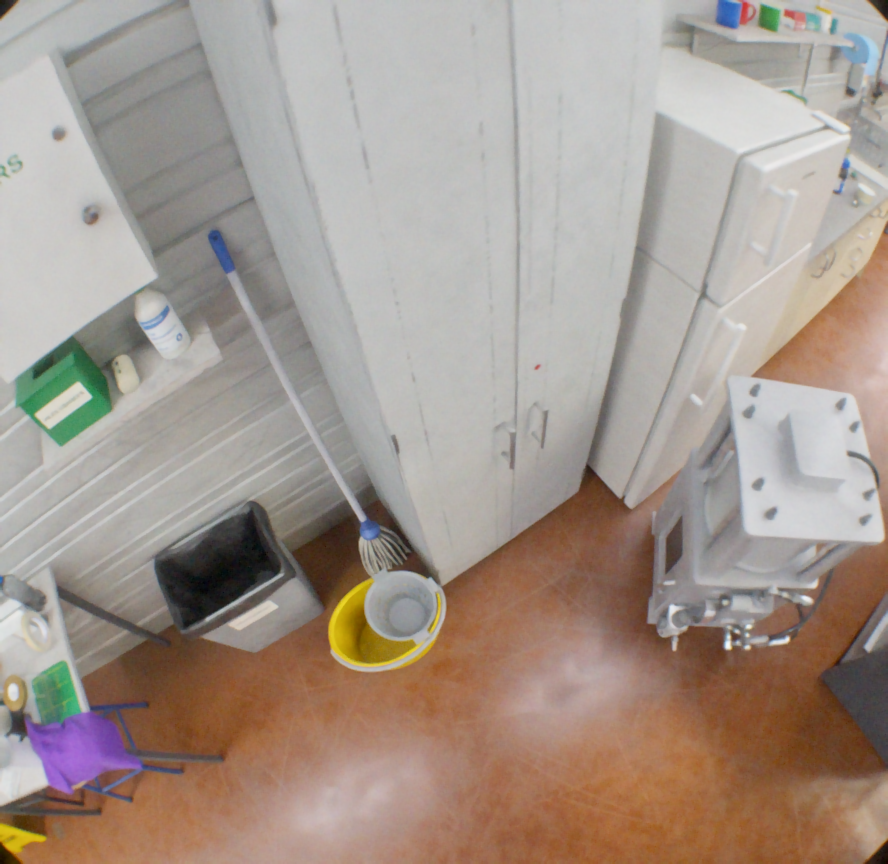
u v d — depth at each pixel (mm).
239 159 871
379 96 502
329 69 446
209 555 1562
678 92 915
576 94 638
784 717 1399
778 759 1315
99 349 949
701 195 893
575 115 668
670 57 1081
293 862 1305
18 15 396
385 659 1720
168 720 1611
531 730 1538
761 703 1450
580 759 1460
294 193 630
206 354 955
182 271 962
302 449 1595
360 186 580
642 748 1448
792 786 1240
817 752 1287
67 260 656
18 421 911
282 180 650
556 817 1353
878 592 1565
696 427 1632
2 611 1063
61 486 1098
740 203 819
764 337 1446
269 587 1404
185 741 1565
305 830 1379
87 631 1535
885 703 1114
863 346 2259
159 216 846
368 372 839
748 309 1154
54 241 619
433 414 1017
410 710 1616
